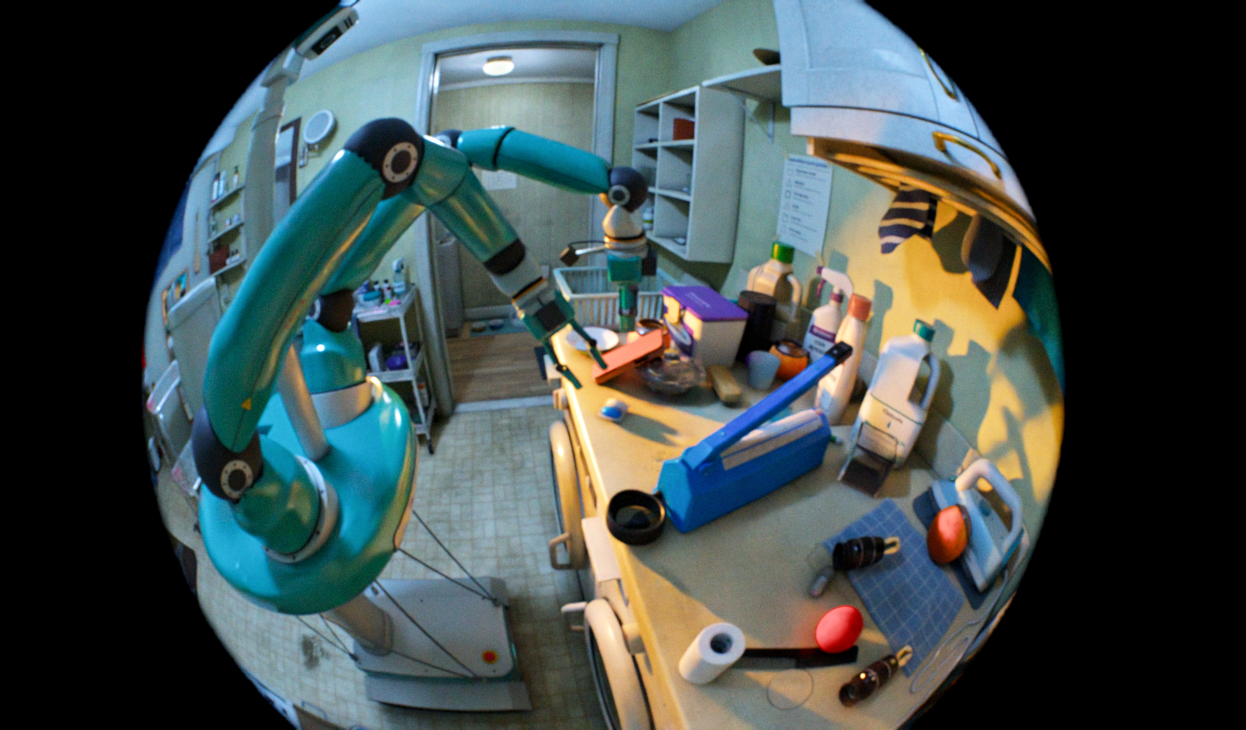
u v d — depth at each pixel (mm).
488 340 2976
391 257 1602
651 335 739
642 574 397
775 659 286
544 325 551
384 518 409
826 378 643
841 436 614
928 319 527
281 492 273
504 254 525
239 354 194
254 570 259
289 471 302
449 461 1810
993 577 209
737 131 1001
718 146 1024
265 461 275
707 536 444
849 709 195
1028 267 172
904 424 491
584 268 1067
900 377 482
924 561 346
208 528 260
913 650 226
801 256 907
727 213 1159
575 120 2587
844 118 330
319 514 341
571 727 780
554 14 1049
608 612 621
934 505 422
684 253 1250
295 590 274
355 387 544
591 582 914
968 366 431
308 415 421
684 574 396
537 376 2538
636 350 721
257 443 248
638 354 703
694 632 329
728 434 436
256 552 278
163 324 728
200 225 887
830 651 262
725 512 465
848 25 201
